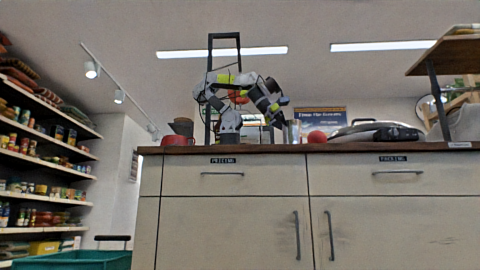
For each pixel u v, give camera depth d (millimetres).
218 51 3048
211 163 957
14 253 2967
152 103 4489
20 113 3569
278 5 2461
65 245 3816
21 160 3282
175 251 880
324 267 835
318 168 925
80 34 2854
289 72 3549
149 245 892
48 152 4053
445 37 1149
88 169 4341
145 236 901
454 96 1875
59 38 2918
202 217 905
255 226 885
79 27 2752
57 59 3293
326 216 878
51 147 3922
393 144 914
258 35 2855
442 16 2581
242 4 2452
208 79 1144
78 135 4641
